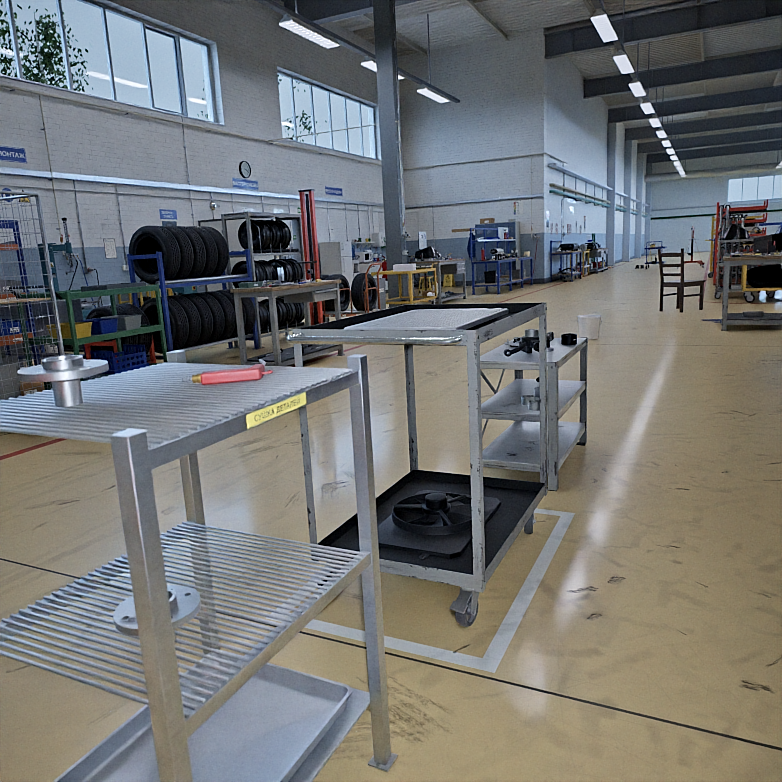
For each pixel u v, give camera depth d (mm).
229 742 1331
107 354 5730
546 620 1983
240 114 13348
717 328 7995
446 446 3792
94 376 5630
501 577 2256
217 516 2932
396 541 2212
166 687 837
